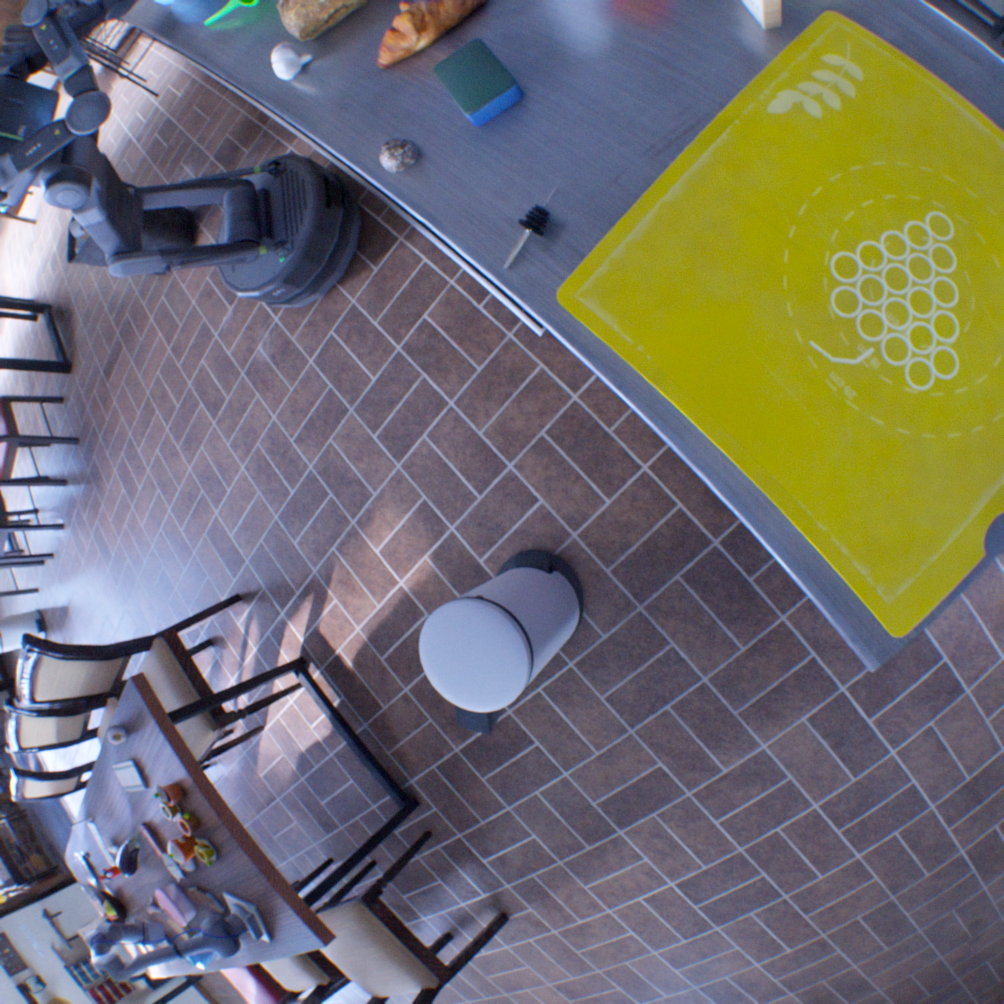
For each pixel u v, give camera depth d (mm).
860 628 386
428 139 512
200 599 2160
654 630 1367
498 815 1618
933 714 1055
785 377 394
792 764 1226
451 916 1758
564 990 1581
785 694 1230
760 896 1266
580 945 1535
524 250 481
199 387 2051
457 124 497
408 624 1689
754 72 367
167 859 1241
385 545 1699
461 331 1525
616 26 412
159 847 1244
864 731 1140
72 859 1895
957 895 971
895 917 1066
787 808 1233
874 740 1128
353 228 1579
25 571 3283
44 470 2913
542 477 1462
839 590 392
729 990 1305
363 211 1638
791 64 345
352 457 1725
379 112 536
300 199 1437
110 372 2400
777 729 1241
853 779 1152
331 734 1893
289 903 1011
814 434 388
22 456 3135
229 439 1983
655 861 1404
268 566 1942
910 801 1076
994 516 324
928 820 1047
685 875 1365
